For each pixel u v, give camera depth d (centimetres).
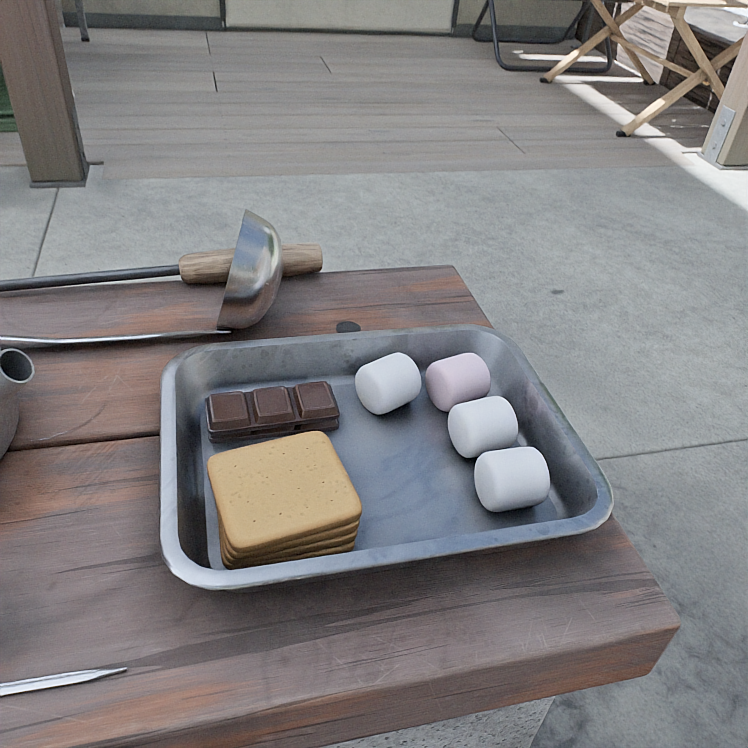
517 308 138.4
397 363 37.8
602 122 237.3
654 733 72.8
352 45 297.8
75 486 33.5
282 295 48.6
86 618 28.0
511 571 31.4
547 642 28.8
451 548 28.5
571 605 30.2
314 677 26.8
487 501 32.8
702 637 82.3
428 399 40.1
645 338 133.2
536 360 124.7
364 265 147.6
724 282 153.7
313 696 26.3
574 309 139.7
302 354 39.5
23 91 152.0
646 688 76.7
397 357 38.2
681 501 99.7
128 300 46.6
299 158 190.6
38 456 34.8
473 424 34.6
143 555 30.6
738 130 203.3
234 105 222.4
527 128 226.1
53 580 29.3
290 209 166.7
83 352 41.8
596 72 290.0
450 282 51.8
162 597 29.1
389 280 51.3
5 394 29.8
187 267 47.3
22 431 36.1
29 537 30.9
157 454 35.6
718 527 96.3
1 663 26.3
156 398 39.0
